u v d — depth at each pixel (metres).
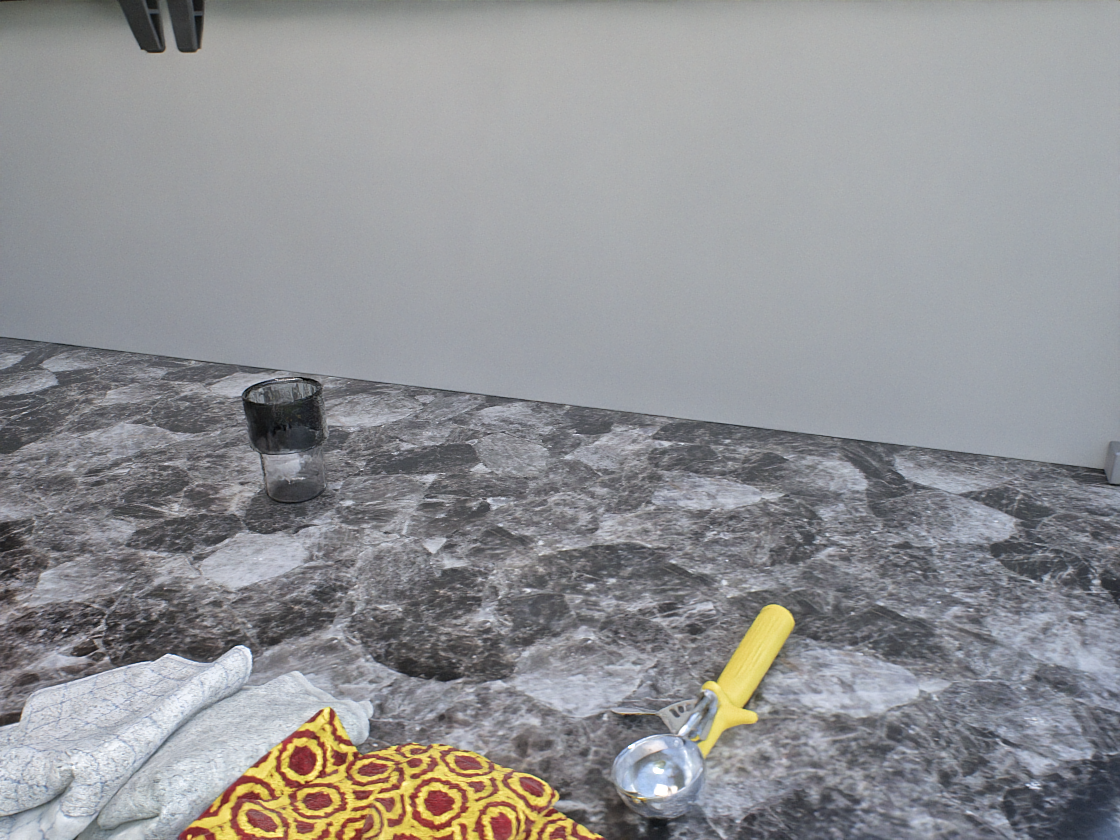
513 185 1.096
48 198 1.377
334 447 1.070
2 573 0.821
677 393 1.120
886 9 0.887
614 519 0.891
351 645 0.710
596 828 0.538
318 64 1.130
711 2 0.942
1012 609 0.736
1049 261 0.917
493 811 0.509
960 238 0.939
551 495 0.942
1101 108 0.854
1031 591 0.760
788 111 0.954
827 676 0.663
